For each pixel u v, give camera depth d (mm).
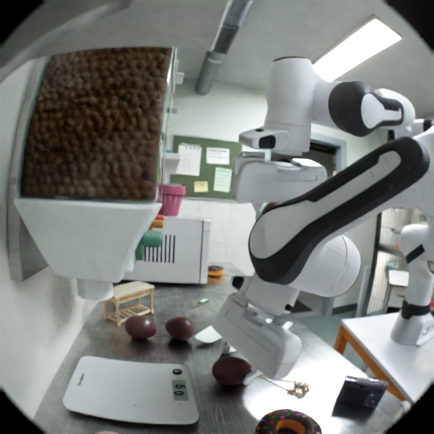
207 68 1763
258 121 2440
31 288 299
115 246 257
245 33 1459
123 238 254
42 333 312
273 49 1630
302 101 375
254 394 364
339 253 290
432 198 178
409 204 195
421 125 462
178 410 294
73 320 482
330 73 1756
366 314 2132
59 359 359
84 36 132
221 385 393
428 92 1425
